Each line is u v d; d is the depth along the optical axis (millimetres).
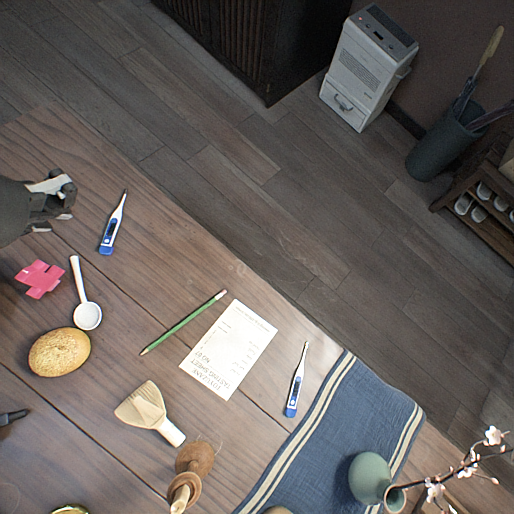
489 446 1483
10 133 604
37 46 1412
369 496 517
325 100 1786
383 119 1939
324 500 575
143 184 652
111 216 614
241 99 1661
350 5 1630
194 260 636
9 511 450
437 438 677
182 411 551
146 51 1575
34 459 475
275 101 1702
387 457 631
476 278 1775
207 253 648
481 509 658
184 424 546
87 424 506
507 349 1689
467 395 1531
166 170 1417
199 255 642
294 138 1689
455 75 1582
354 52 1481
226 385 584
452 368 1552
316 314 1424
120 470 501
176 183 1413
